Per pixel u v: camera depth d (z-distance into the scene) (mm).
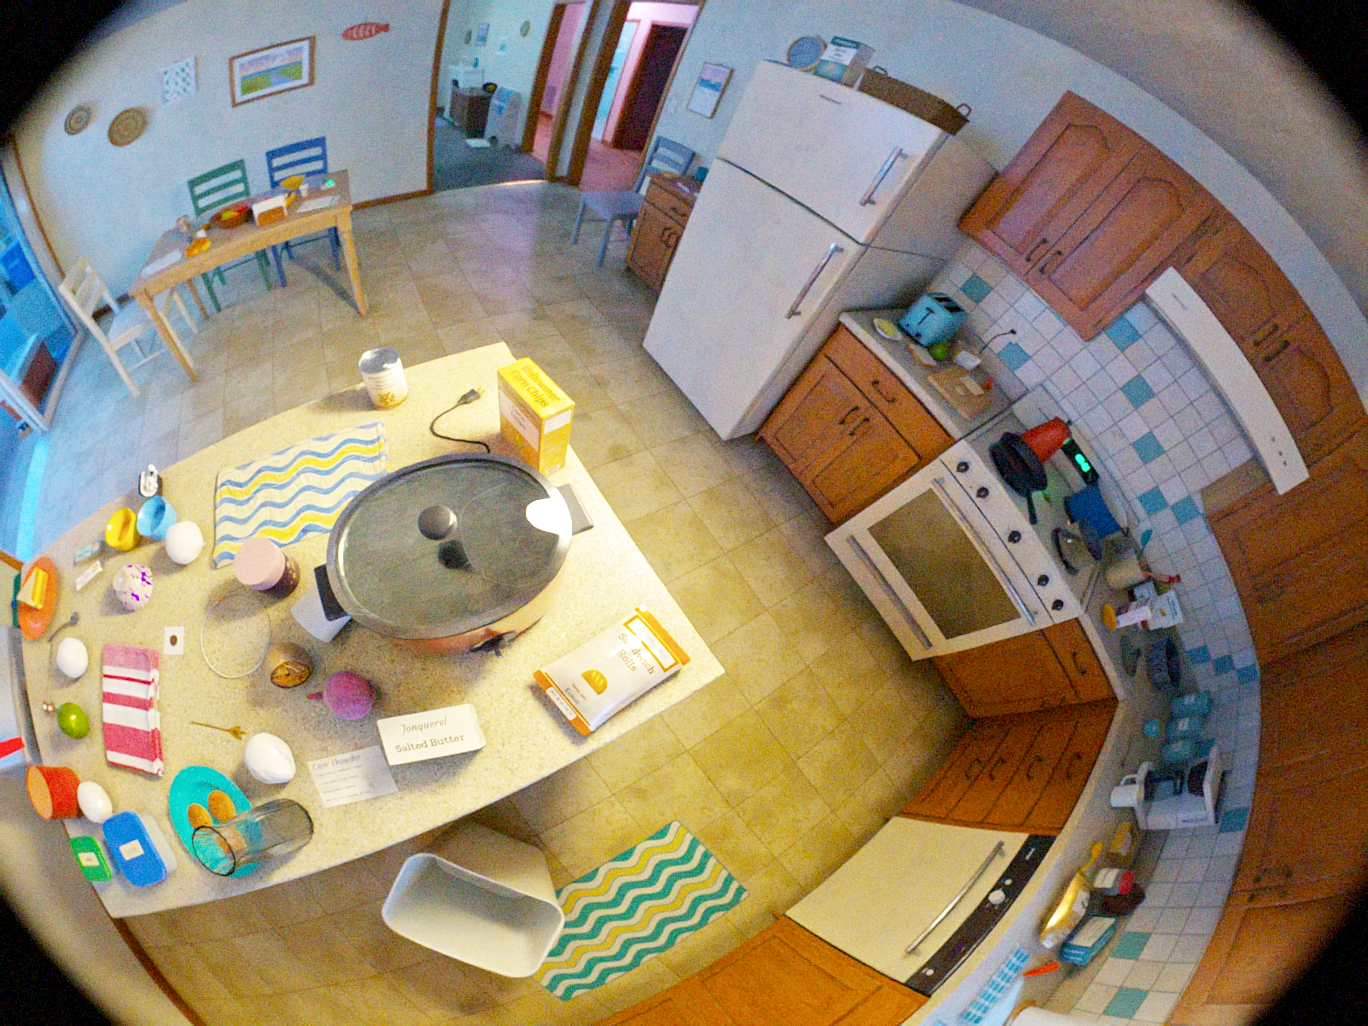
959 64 791
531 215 2788
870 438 1570
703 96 1741
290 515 558
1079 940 433
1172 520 1073
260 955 423
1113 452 1223
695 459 2017
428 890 768
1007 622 1298
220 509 508
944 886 806
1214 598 945
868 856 1171
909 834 1168
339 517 432
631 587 691
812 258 1230
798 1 944
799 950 819
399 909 595
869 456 1611
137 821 180
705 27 1366
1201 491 922
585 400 2003
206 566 464
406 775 454
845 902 972
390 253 2182
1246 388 508
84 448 924
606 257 2687
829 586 1897
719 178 1307
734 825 1294
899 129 755
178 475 495
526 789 1183
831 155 954
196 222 974
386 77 1426
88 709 232
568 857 1097
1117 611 1115
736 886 1164
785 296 1397
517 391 585
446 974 704
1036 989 370
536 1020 673
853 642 1795
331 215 1235
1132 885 477
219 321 1560
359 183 2166
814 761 1490
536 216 2795
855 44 729
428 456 691
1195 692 1028
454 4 2429
